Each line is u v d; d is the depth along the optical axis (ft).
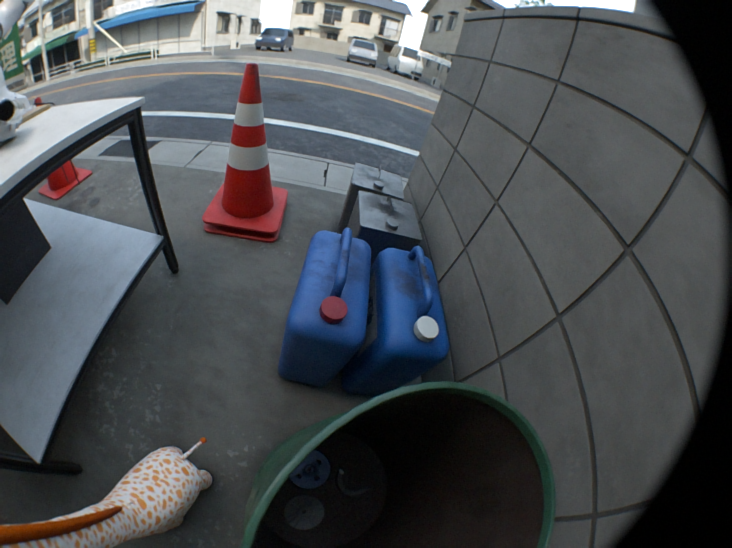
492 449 0.831
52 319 1.773
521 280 1.538
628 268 0.605
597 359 0.694
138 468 1.195
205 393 2.330
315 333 1.668
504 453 0.757
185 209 4.295
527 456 0.628
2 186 0.744
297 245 4.025
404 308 1.843
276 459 1.010
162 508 0.989
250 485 1.740
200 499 1.546
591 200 0.908
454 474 1.050
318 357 1.895
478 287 2.118
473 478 0.897
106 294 2.123
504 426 0.773
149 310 2.874
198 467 1.776
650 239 0.462
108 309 2.020
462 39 2.534
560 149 1.165
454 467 1.068
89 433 1.675
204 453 1.890
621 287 0.640
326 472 1.799
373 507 1.603
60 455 1.363
